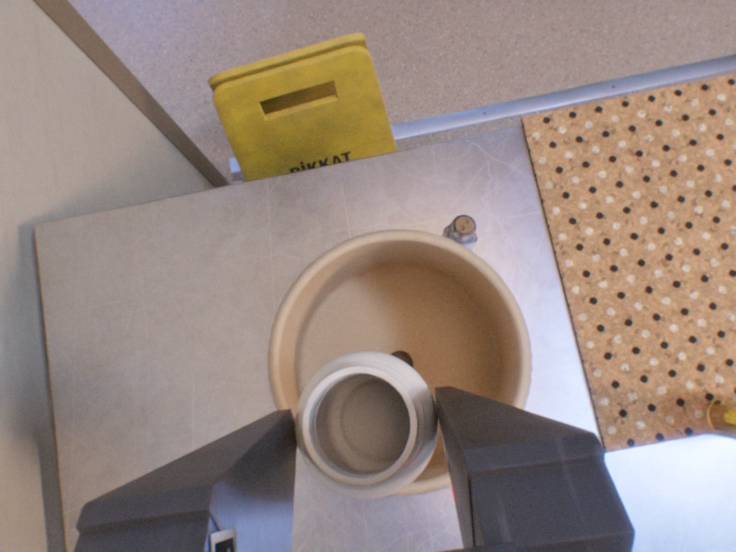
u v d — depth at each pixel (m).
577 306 0.464
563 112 0.490
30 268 0.522
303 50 0.775
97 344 0.482
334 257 0.331
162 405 0.472
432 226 0.484
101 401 0.474
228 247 0.490
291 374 0.377
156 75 1.448
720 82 0.487
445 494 0.451
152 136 0.903
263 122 0.841
